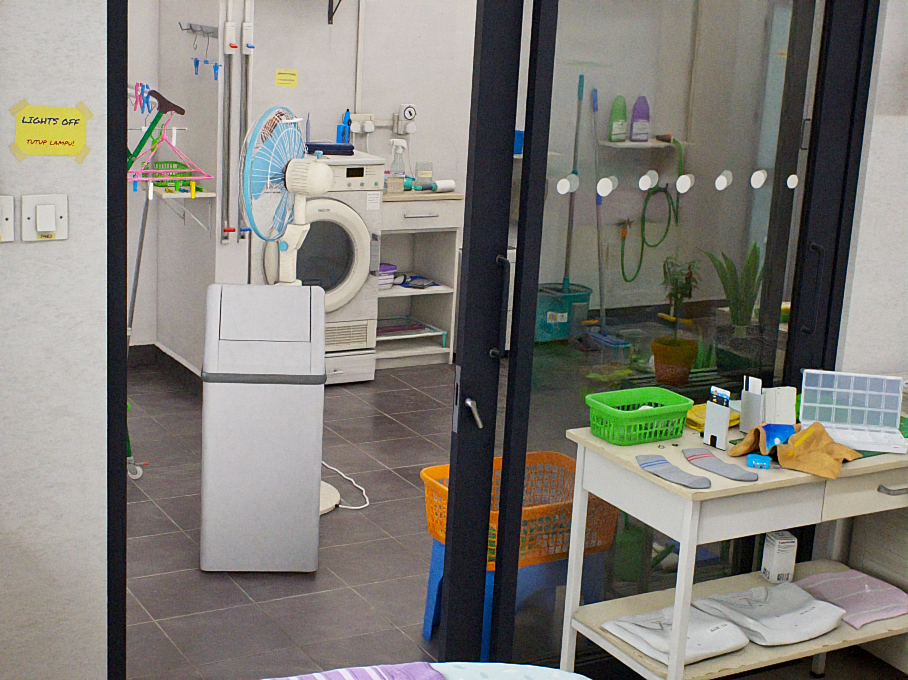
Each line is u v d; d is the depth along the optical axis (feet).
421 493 17.127
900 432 11.590
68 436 9.544
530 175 10.948
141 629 13.314
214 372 14.036
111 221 9.429
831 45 12.092
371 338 21.299
